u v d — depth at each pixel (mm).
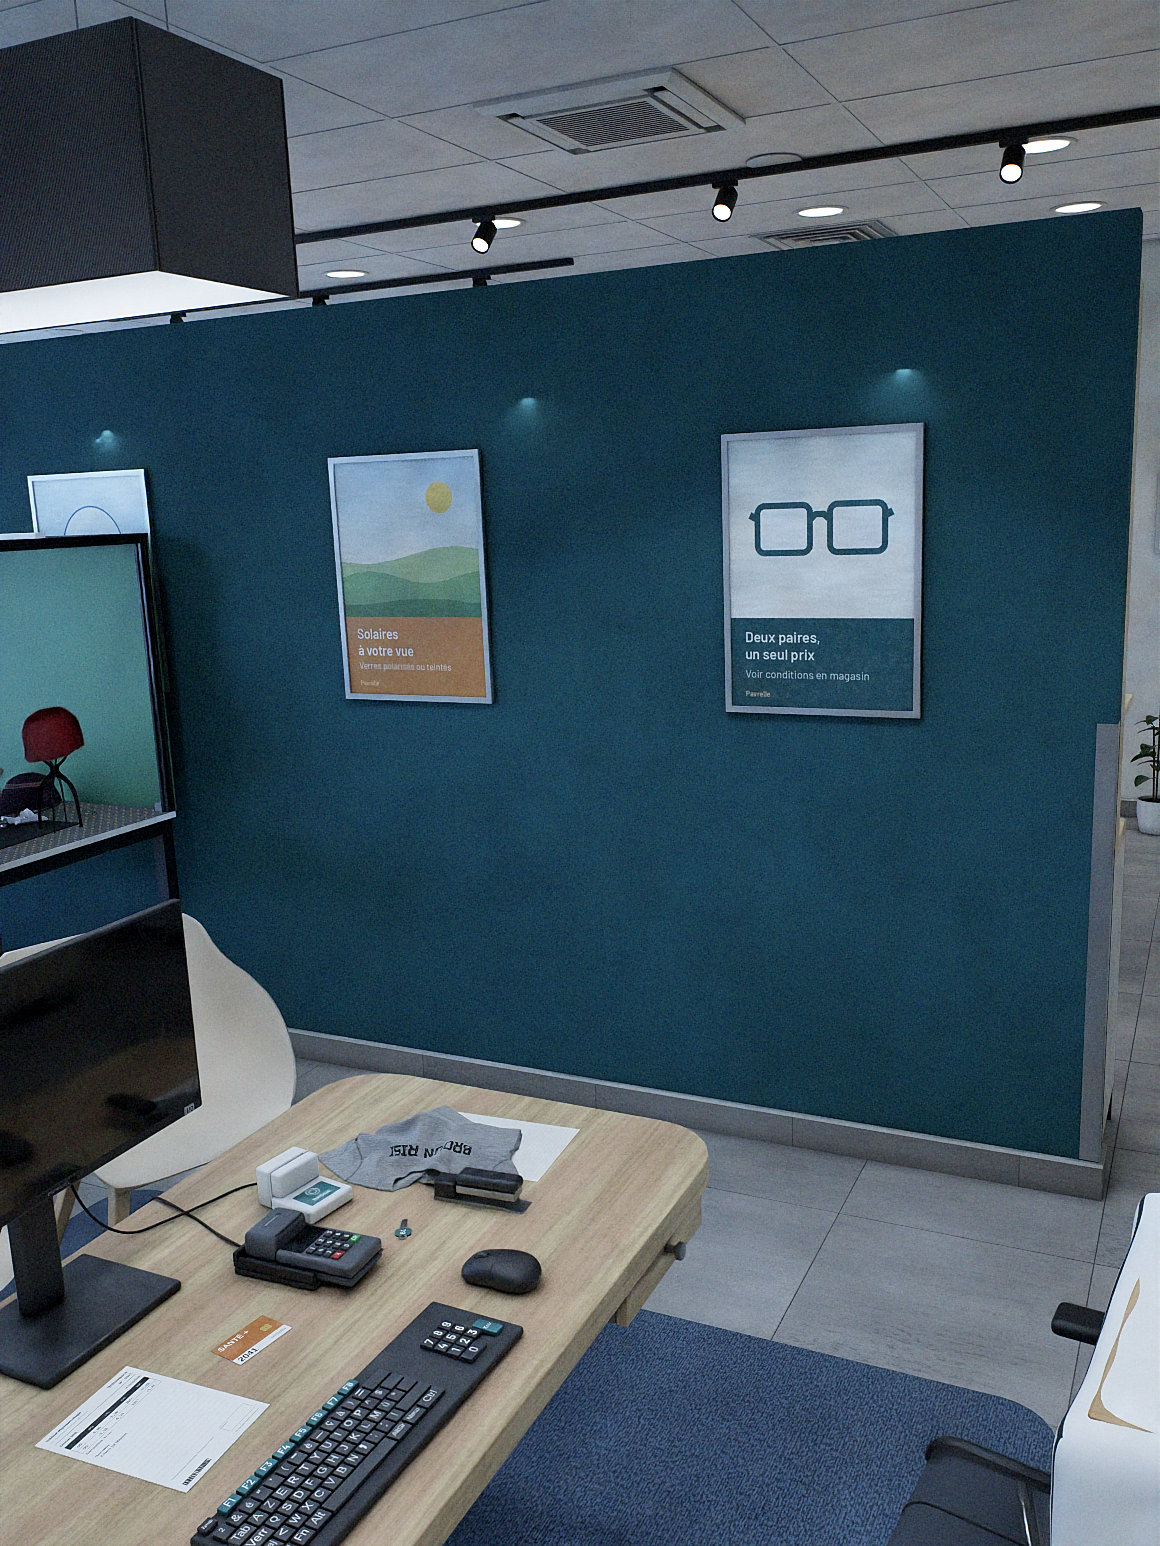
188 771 4312
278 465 3918
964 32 3410
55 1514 1380
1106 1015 3232
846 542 3232
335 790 4070
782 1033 3585
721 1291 2980
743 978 3602
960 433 3079
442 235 5708
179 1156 2755
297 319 3789
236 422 3952
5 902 4820
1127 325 2886
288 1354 1627
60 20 3087
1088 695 3074
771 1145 3639
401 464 3725
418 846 3979
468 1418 1500
